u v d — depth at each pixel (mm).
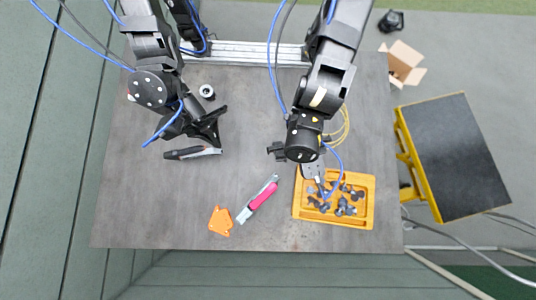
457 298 853
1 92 435
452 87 1649
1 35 432
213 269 1035
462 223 1453
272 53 626
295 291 872
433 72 1668
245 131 604
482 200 856
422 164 876
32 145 496
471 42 1733
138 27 256
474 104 1628
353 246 555
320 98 222
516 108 1634
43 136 520
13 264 465
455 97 939
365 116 626
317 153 243
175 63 293
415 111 920
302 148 241
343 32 202
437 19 1764
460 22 1767
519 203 1494
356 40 204
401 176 1500
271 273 1011
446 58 1696
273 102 624
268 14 1715
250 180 578
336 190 571
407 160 997
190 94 345
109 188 561
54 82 543
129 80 245
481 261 1228
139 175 570
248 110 616
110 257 764
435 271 1094
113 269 781
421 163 876
